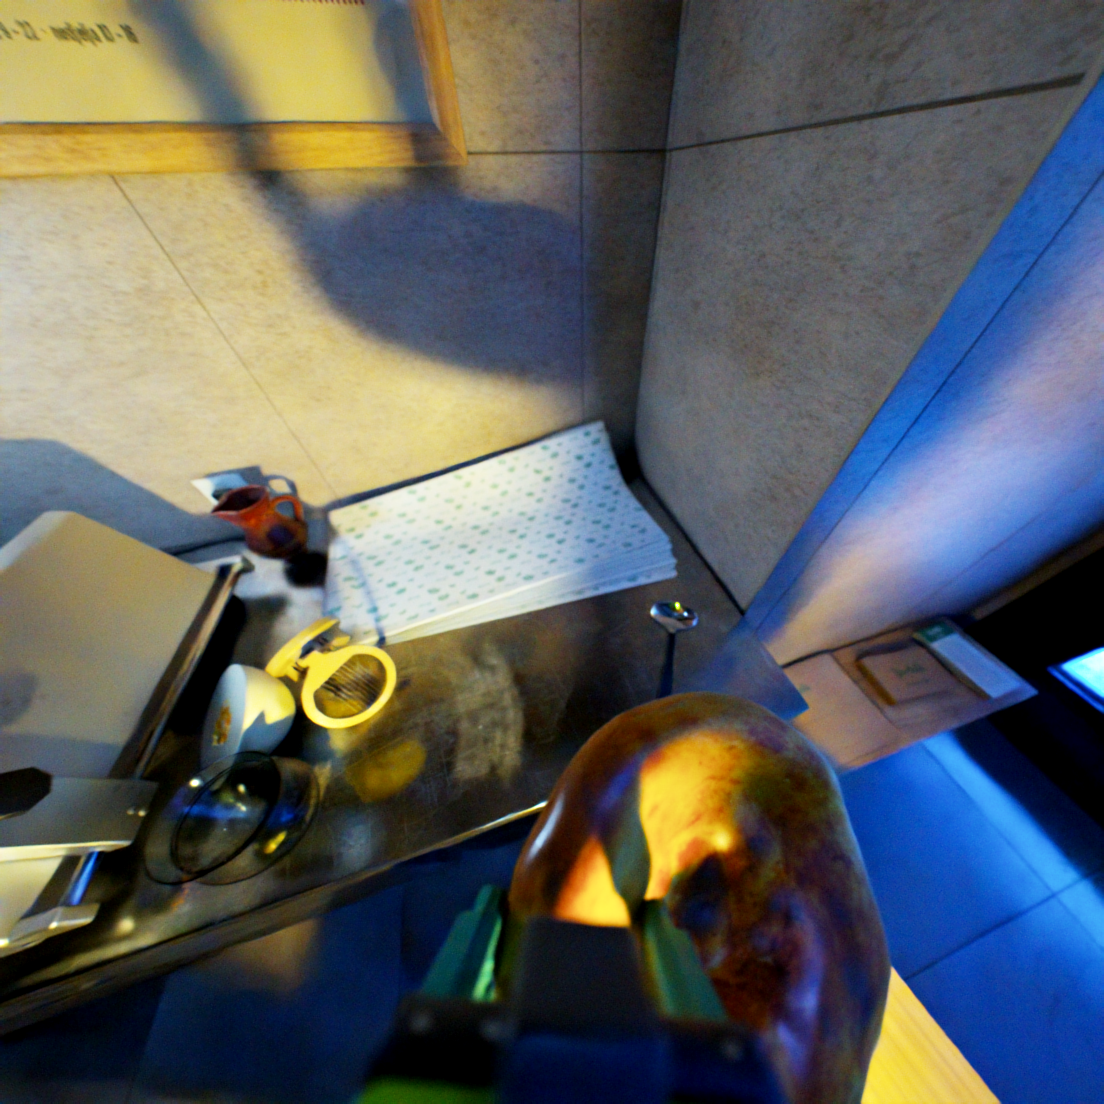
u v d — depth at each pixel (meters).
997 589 1.058
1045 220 0.235
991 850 1.012
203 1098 0.763
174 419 0.585
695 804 0.183
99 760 0.383
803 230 0.352
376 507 0.743
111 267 0.452
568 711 0.485
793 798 0.193
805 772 0.191
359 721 0.471
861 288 0.314
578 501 0.781
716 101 0.415
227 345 0.538
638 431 0.843
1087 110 0.195
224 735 0.410
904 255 0.280
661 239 0.582
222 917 0.354
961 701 0.891
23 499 0.605
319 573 0.673
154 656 0.463
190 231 0.448
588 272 0.603
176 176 0.416
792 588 0.578
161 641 0.477
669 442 0.711
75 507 0.637
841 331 0.339
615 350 0.712
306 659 0.432
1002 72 0.213
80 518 0.454
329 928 0.935
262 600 0.631
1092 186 0.228
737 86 0.384
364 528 0.724
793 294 0.379
